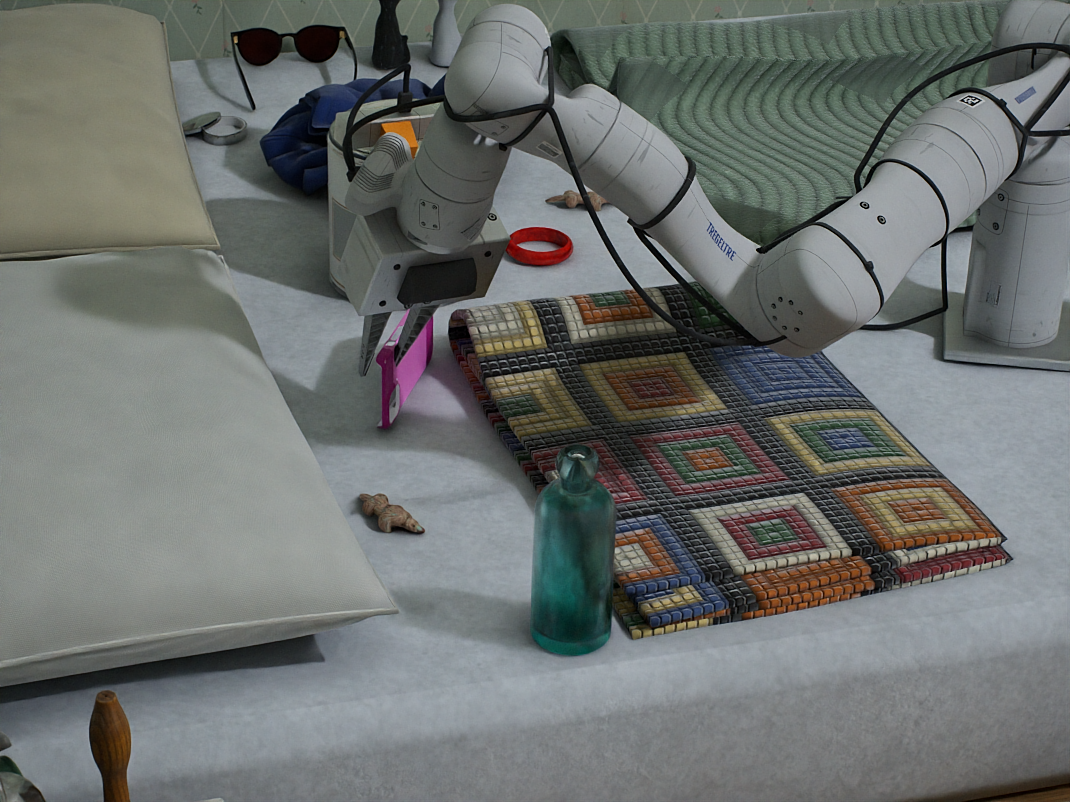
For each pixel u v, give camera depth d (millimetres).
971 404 2184
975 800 1975
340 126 1986
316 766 1746
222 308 2057
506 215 2516
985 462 2098
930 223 1931
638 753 1825
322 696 1768
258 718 1744
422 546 1949
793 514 1964
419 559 1932
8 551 1709
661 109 2679
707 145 2622
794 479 2017
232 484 1803
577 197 2529
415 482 2037
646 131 1833
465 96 1785
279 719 1746
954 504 1990
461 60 1785
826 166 2592
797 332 1880
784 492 1997
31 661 1696
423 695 1775
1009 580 1928
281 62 2873
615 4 3101
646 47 2823
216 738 1729
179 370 1942
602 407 2113
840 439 2075
